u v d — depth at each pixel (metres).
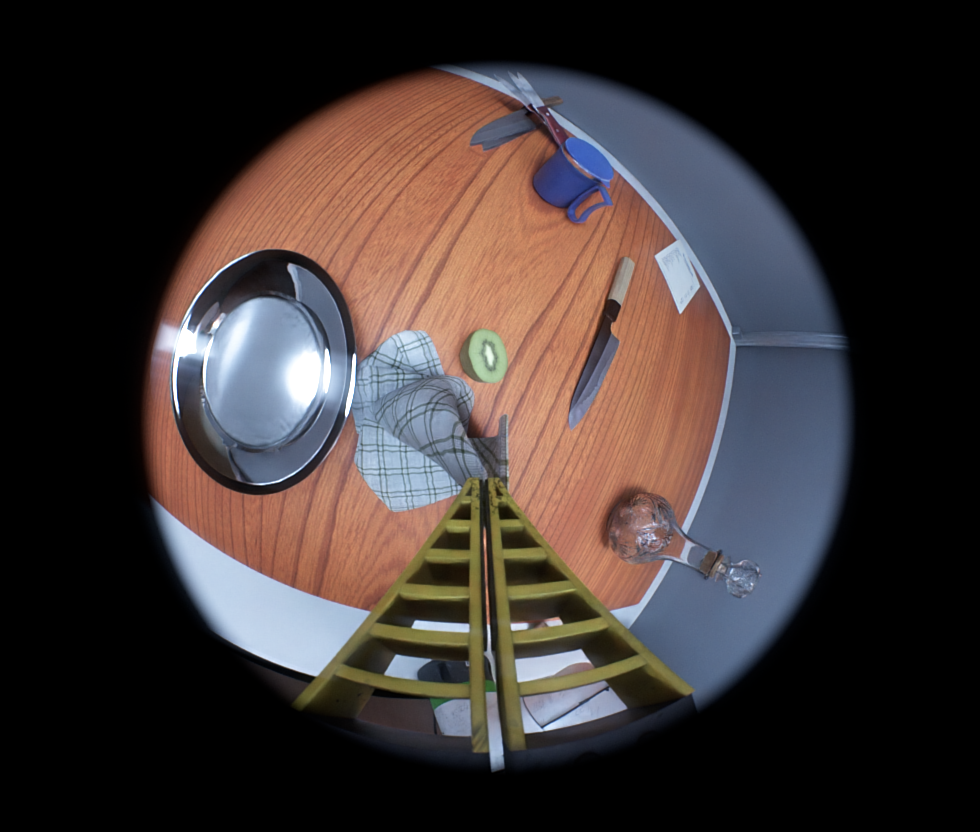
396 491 0.258
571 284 0.335
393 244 0.235
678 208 0.399
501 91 0.223
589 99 0.211
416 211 0.236
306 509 0.230
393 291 0.245
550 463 0.355
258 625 0.187
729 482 0.578
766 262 0.335
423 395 0.159
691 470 0.566
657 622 0.548
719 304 0.589
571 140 0.195
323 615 0.241
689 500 0.593
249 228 0.147
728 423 0.648
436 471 0.284
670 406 0.473
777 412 0.483
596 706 0.173
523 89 0.179
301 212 0.176
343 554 0.252
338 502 0.247
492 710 0.217
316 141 0.144
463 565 0.058
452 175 0.242
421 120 0.197
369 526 0.264
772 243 0.272
